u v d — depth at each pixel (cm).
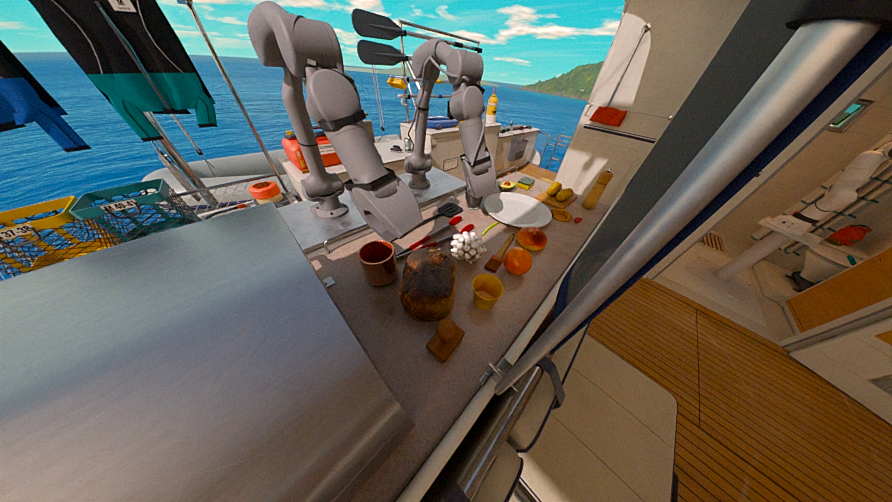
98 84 75.3
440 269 41.3
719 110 7.3
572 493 52.1
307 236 60.4
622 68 159.2
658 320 149.3
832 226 169.4
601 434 61.6
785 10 5.7
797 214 142.6
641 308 156.7
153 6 75.5
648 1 134.2
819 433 99.8
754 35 6.7
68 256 93.4
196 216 119.6
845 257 154.8
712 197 5.9
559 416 64.9
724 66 7.9
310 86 25.4
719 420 103.2
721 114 7.1
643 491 52.9
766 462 90.6
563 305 16.8
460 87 45.3
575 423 63.5
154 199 93.7
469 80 44.0
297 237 59.7
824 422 103.8
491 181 57.4
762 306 167.6
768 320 156.4
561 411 65.9
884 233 161.7
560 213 79.1
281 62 37.8
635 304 159.3
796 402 111.3
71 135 76.2
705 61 129.6
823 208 130.7
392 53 157.8
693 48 130.6
